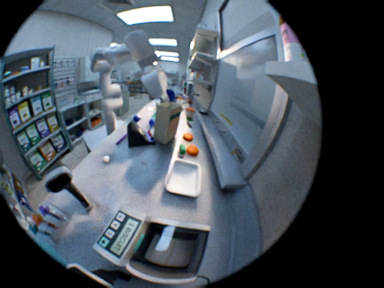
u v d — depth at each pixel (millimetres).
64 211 115
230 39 309
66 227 74
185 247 63
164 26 1521
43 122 747
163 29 1688
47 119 813
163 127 455
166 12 941
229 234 92
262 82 999
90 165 306
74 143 1400
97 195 211
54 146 974
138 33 190
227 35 326
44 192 471
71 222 98
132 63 6564
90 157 341
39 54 371
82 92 1656
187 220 173
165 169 348
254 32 101
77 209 144
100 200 200
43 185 542
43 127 745
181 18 1066
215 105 583
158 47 3300
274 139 110
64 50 818
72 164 1102
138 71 6622
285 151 71
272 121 118
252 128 1381
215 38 531
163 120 442
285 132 80
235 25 197
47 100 743
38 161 617
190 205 217
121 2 577
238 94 2011
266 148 129
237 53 266
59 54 766
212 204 209
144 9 866
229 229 108
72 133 1602
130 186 268
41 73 595
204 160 400
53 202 116
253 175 167
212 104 643
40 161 656
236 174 210
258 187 125
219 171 243
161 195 251
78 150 1397
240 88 1891
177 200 236
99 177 272
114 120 695
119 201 214
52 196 130
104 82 557
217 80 561
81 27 816
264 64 790
